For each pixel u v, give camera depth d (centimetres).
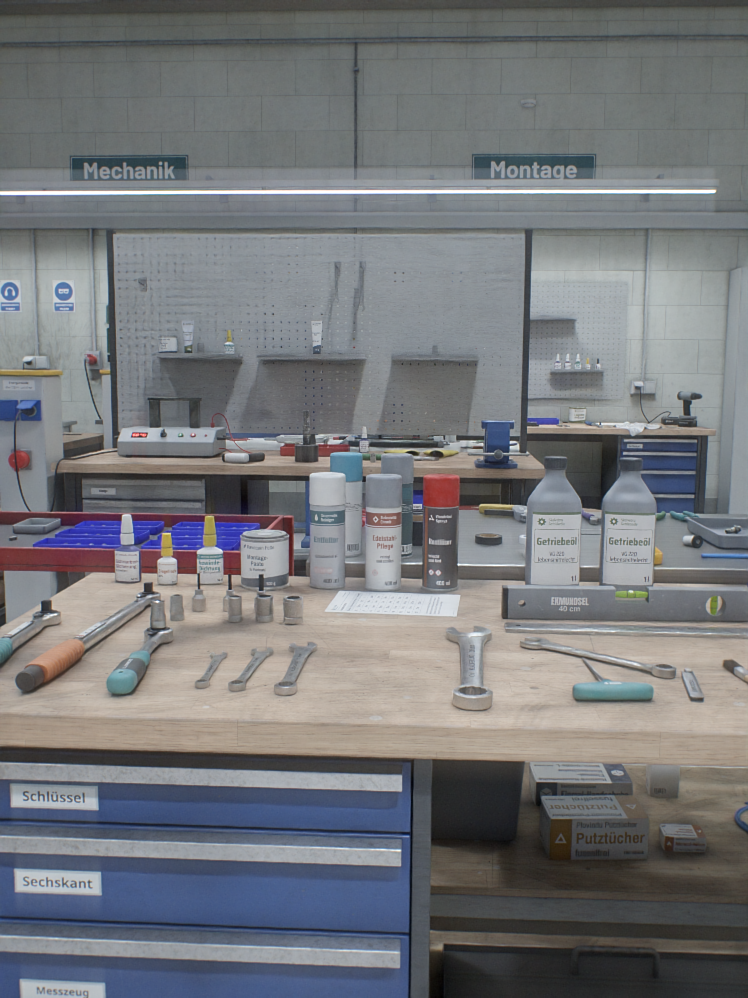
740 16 685.7
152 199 725.0
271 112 711.9
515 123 703.7
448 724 105.8
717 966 172.1
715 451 727.6
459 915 196.8
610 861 206.3
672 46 690.9
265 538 168.1
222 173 719.7
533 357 723.6
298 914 114.9
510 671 124.6
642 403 725.8
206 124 715.5
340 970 115.6
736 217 698.5
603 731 104.7
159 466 390.5
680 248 709.3
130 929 116.2
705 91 693.8
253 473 388.8
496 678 121.7
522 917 196.2
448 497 167.1
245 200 721.4
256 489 498.7
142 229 728.3
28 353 745.4
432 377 451.6
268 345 453.7
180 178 721.5
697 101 695.0
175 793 113.7
